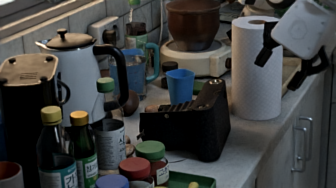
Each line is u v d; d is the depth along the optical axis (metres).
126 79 1.477
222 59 1.818
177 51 1.853
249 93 1.523
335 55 2.034
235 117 1.565
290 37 1.229
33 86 1.127
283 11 2.345
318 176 2.244
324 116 2.159
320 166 2.228
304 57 1.207
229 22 2.402
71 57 1.423
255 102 1.527
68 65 1.426
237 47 1.506
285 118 1.551
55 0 1.721
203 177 1.243
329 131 2.185
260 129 1.494
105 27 1.792
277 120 1.540
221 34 2.273
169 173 1.270
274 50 1.491
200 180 1.248
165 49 1.861
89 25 1.774
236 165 1.327
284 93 1.691
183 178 1.262
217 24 1.832
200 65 1.808
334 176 2.214
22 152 1.182
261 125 1.515
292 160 1.767
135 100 1.581
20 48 1.512
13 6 1.621
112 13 1.899
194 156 1.372
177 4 1.815
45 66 1.199
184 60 1.807
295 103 1.640
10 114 1.149
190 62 1.805
